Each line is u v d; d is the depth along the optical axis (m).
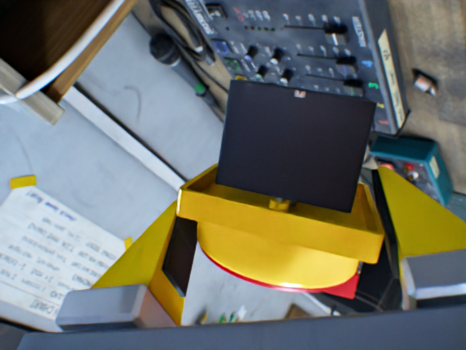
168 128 0.908
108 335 0.100
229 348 0.087
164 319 0.123
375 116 0.531
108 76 0.775
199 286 1.122
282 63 0.542
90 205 0.818
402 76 0.508
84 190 0.800
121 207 0.872
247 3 0.472
